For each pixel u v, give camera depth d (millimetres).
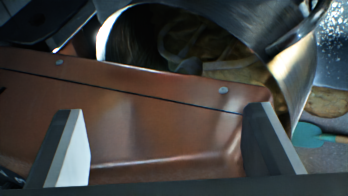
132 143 317
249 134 143
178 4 358
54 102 368
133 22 479
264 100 319
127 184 92
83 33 524
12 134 354
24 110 370
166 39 524
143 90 352
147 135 318
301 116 700
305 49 413
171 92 343
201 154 296
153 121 326
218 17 356
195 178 306
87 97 362
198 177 305
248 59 419
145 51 524
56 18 478
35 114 363
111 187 91
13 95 388
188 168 299
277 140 129
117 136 325
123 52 491
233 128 304
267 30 375
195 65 422
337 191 91
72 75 387
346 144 702
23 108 372
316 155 756
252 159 140
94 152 320
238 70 513
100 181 316
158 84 352
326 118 678
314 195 90
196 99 331
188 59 424
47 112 361
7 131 357
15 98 384
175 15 484
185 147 303
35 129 351
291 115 393
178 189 91
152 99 342
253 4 377
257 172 134
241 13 367
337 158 737
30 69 408
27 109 370
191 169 299
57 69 398
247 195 90
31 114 365
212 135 304
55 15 483
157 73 362
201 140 303
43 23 478
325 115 663
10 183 399
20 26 485
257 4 379
